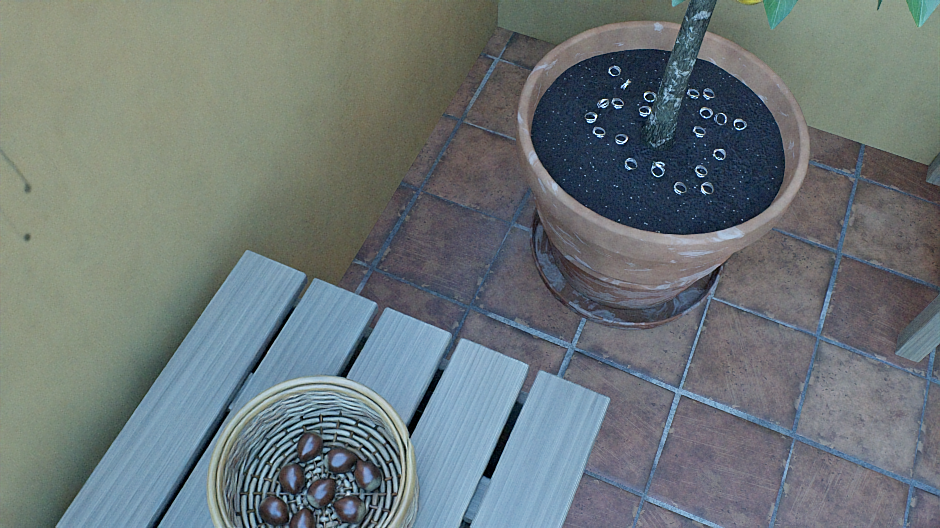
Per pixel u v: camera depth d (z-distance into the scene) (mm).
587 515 1309
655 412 1402
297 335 942
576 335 1481
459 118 1752
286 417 874
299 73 1101
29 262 748
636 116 1317
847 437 1378
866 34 1510
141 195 872
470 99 1781
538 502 842
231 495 824
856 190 1655
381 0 1259
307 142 1199
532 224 1562
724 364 1450
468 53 1769
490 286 1533
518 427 884
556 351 1463
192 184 956
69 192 765
